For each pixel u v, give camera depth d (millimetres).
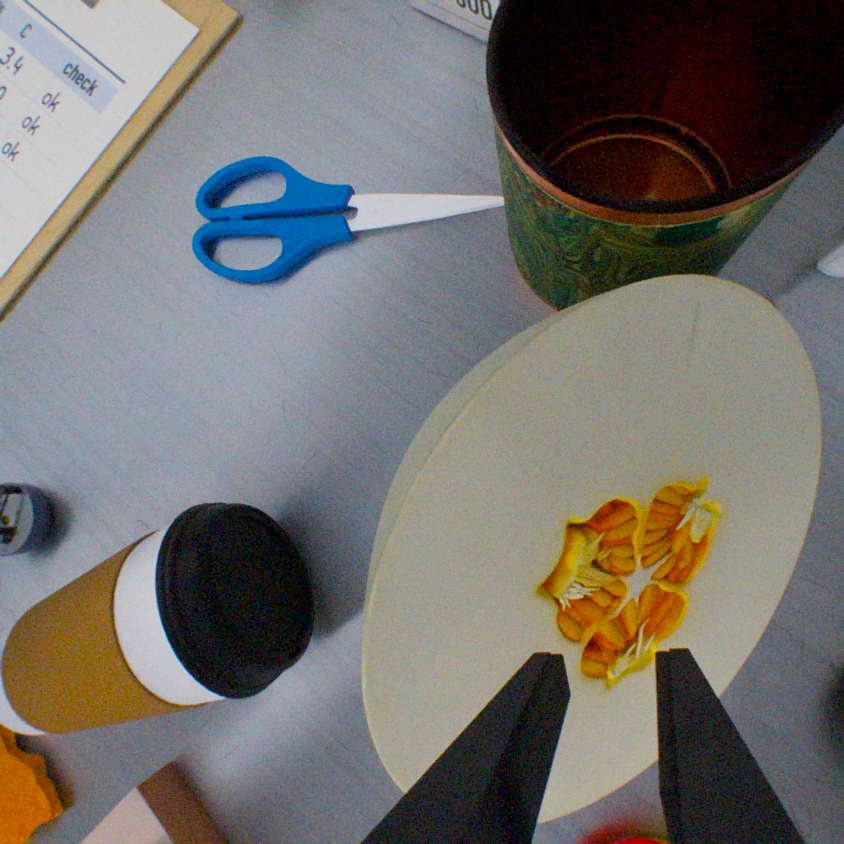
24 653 182
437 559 104
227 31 259
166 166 259
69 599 182
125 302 254
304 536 222
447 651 112
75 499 247
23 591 247
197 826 209
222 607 163
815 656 181
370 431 222
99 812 227
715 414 130
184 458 238
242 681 169
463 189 226
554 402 106
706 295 117
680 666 73
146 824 201
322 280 235
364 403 224
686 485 133
